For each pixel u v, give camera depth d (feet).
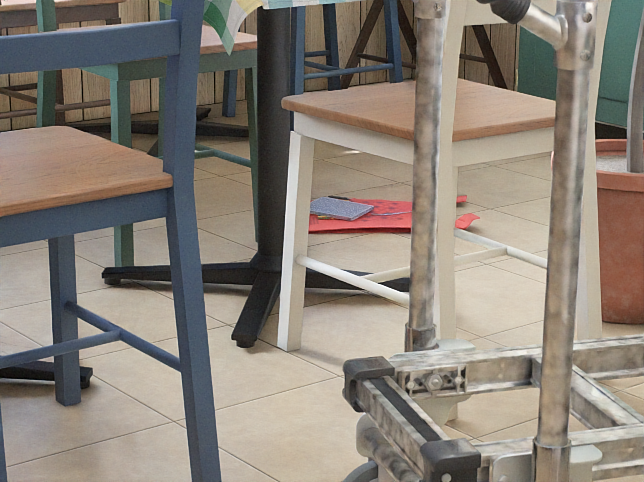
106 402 8.100
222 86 16.380
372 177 13.143
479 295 9.954
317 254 10.845
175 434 7.693
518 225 11.654
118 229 10.369
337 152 14.095
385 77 17.792
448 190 7.681
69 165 6.853
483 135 7.782
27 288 10.017
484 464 5.233
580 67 4.726
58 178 6.608
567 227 4.882
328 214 11.687
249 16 16.395
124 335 7.395
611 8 13.595
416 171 6.076
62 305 7.852
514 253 8.865
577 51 4.711
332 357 8.801
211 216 11.835
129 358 8.755
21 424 7.797
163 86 11.758
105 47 6.184
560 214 4.877
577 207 4.874
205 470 6.983
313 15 16.929
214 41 10.584
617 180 9.021
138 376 8.477
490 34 17.038
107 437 7.647
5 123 14.875
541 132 8.093
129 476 7.201
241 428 7.776
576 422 7.886
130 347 8.934
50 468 7.278
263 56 9.522
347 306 9.711
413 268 6.187
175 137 6.621
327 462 7.378
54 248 7.768
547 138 8.130
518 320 9.469
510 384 6.252
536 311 9.643
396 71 15.421
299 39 14.570
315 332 9.221
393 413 5.626
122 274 10.051
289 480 7.175
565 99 4.778
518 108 8.267
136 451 7.483
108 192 6.496
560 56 4.741
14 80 14.831
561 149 4.825
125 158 6.999
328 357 8.800
